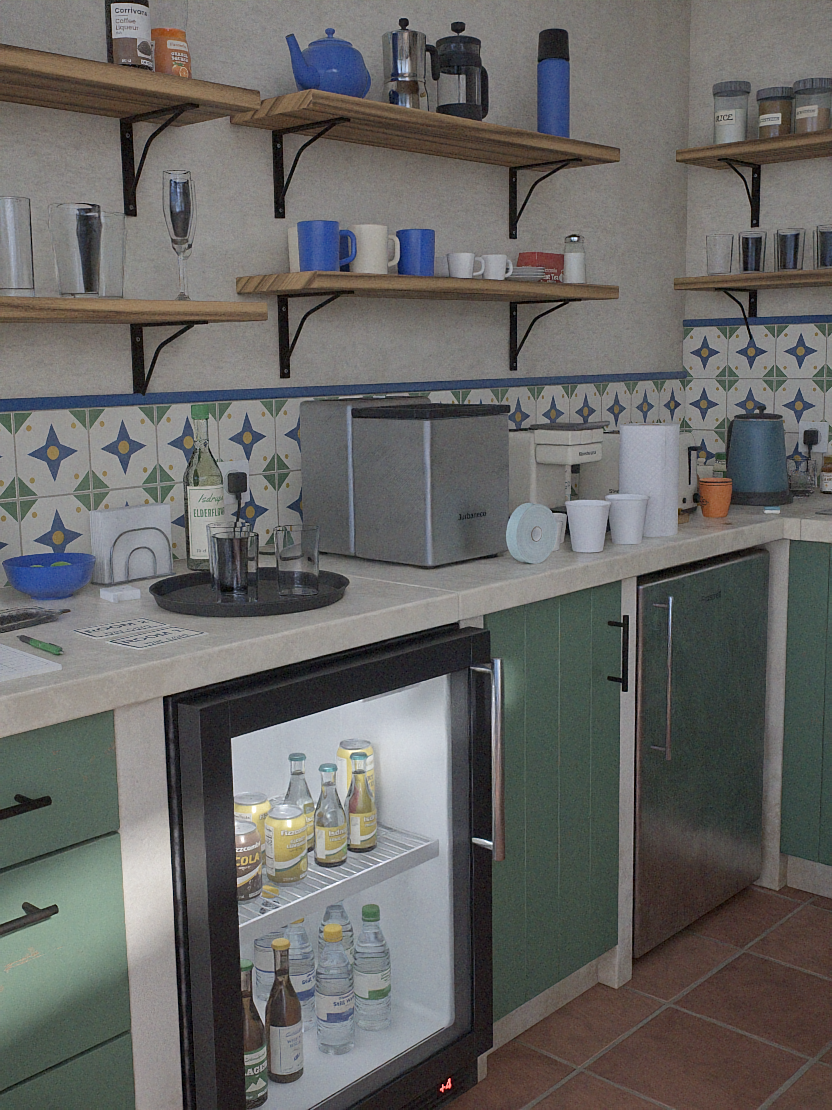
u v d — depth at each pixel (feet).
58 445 7.240
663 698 8.577
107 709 5.156
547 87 9.615
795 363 11.462
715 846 9.338
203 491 7.432
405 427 7.357
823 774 9.613
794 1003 8.326
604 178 11.002
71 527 7.355
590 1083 7.455
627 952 8.581
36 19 6.931
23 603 6.626
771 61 11.293
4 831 4.949
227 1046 5.660
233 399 8.130
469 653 6.666
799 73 11.134
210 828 5.464
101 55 7.248
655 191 11.613
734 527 9.000
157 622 6.062
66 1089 5.282
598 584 7.717
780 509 9.958
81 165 7.221
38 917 4.934
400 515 7.476
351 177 8.783
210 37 7.795
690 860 9.076
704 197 11.906
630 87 11.160
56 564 6.823
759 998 8.396
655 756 8.573
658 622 8.434
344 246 8.497
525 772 7.485
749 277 10.870
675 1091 7.361
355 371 8.993
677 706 8.727
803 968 8.792
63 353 7.252
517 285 9.018
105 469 7.488
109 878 5.341
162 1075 5.678
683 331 12.193
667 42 11.523
